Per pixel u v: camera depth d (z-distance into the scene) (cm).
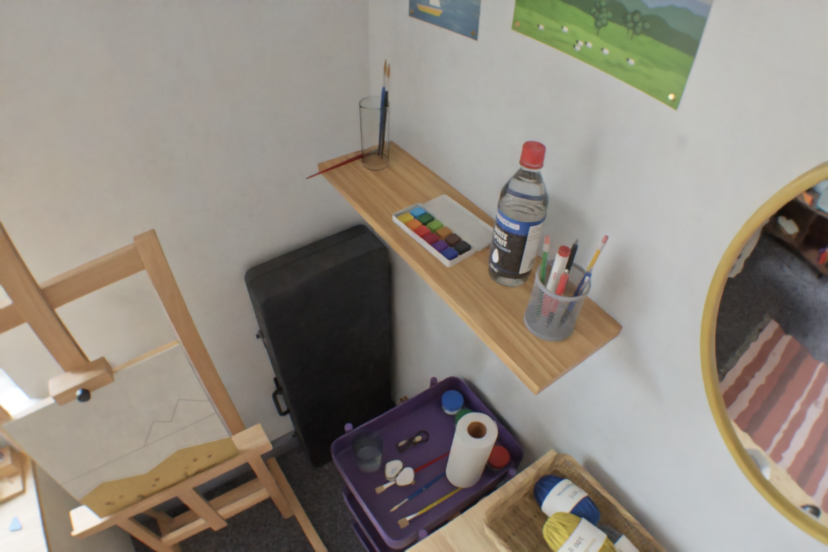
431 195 97.3
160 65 80.6
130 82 78.9
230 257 119.4
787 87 38.2
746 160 45.9
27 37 61.5
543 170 75.7
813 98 36.2
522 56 68.8
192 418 94.3
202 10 78.7
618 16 51.9
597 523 82.1
